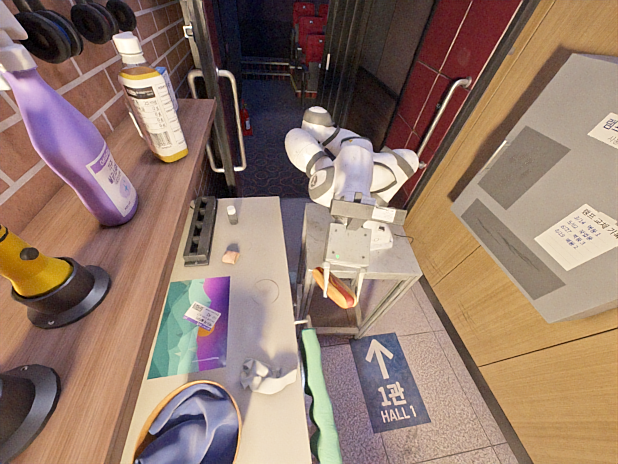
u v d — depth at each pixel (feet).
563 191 2.655
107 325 0.853
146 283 0.976
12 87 0.766
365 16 7.622
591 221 2.440
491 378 4.279
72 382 0.731
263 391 1.885
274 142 10.980
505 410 4.052
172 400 1.508
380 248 3.049
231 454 1.436
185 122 2.040
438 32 4.350
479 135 4.218
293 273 6.119
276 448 1.725
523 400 3.744
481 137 4.182
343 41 7.926
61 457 0.619
